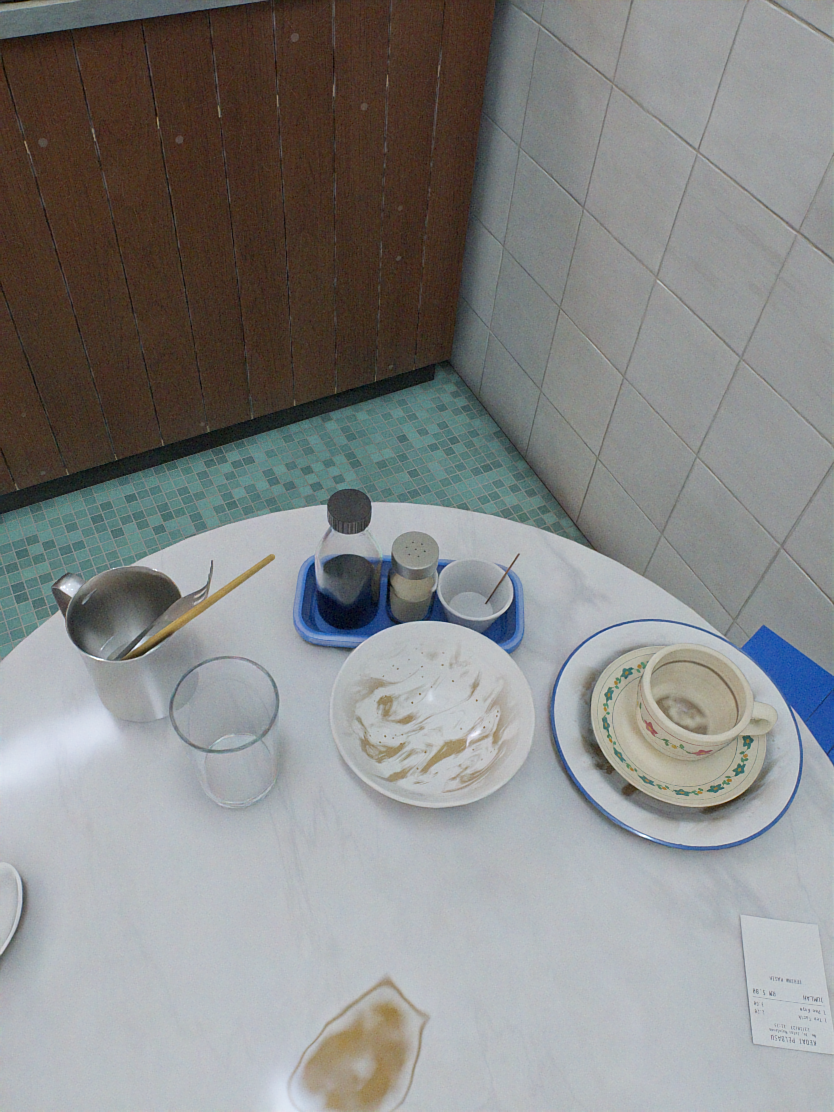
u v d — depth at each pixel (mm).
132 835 674
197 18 1251
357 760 664
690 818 699
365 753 692
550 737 745
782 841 705
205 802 693
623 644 782
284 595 811
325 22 1338
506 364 1893
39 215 1349
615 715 743
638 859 689
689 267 1314
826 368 1155
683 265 1323
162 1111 571
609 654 776
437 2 1397
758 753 720
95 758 708
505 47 1527
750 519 1381
